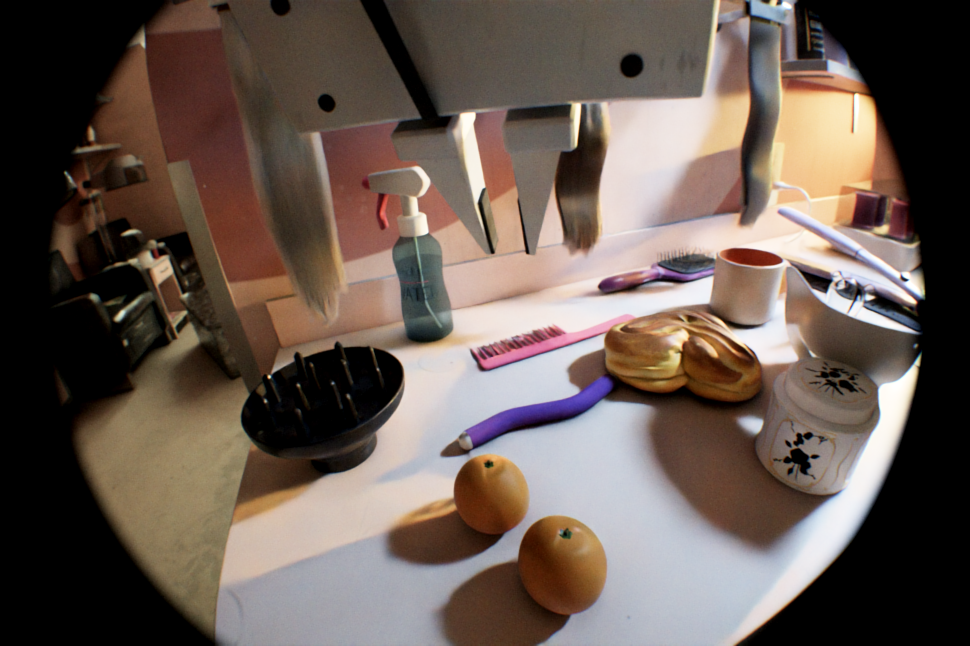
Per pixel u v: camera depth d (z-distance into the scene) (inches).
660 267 23.72
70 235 95.60
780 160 25.84
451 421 13.84
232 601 8.06
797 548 7.95
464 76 4.31
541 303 22.37
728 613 7.00
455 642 7.29
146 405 72.55
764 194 19.70
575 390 14.81
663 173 24.57
